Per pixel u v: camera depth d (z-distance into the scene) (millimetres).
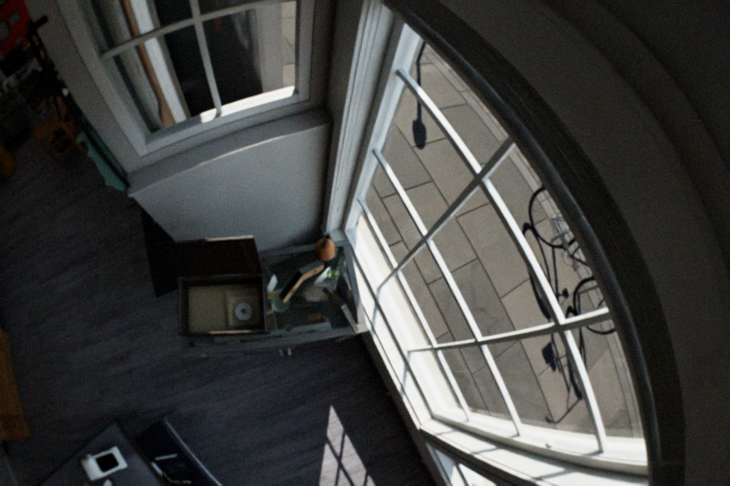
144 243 2312
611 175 241
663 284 202
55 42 366
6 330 1597
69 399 1607
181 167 971
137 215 2396
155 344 2015
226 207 1333
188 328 1108
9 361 1450
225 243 968
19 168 2309
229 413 1922
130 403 1772
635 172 210
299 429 1959
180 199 1108
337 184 1424
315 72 978
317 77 1004
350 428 2012
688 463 119
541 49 256
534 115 392
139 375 1886
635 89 197
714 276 136
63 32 363
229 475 1712
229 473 1719
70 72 470
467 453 991
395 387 1809
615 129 216
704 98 122
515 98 412
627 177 221
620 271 326
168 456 1430
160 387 1890
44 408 1464
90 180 2442
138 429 1700
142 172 942
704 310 146
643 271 290
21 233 2038
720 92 97
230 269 1101
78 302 1978
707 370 133
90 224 2272
